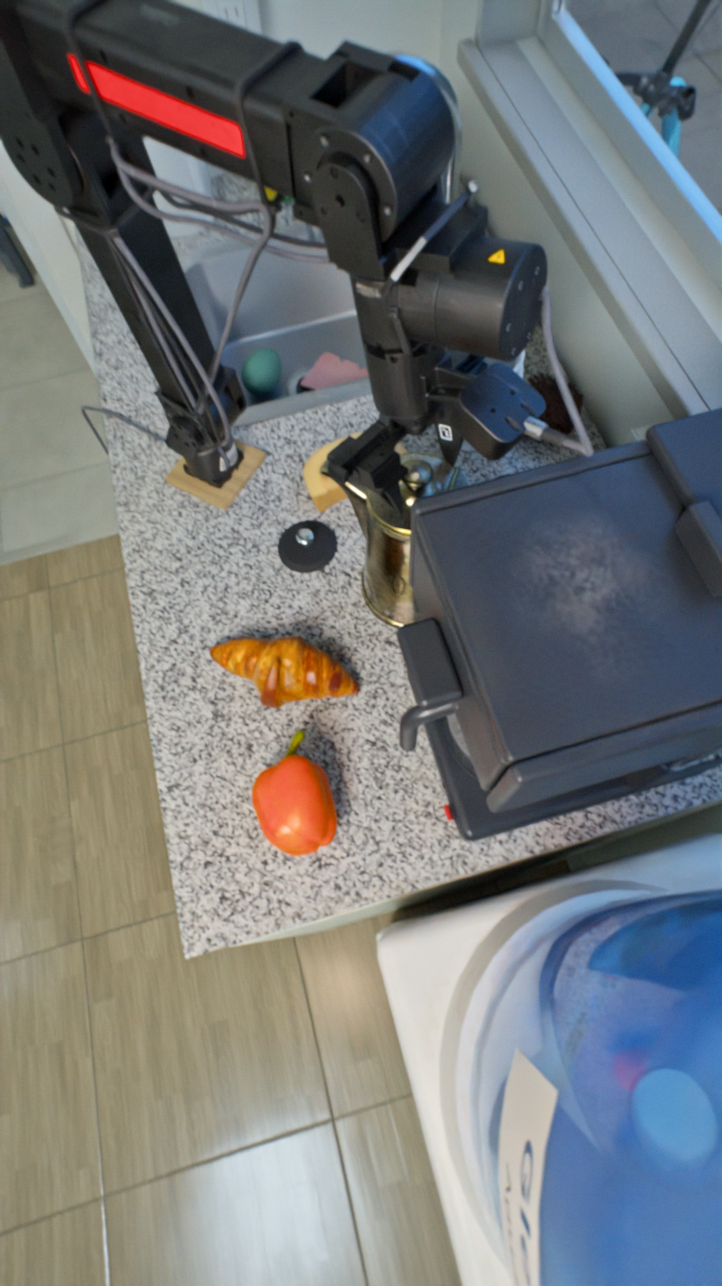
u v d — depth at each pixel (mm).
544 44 859
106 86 383
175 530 772
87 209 488
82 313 1183
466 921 555
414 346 424
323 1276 1194
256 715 677
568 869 1436
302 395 841
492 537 388
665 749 364
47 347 2163
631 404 735
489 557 383
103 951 1425
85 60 375
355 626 710
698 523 357
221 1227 1229
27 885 1489
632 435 670
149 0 369
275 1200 1239
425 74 334
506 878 1436
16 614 1769
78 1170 1276
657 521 386
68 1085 1331
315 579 735
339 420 823
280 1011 1360
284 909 602
